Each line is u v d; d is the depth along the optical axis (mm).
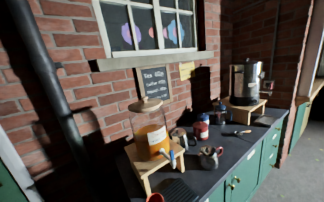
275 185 1284
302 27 1023
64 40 640
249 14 1289
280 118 1091
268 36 1214
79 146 685
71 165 760
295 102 1310
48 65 556
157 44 1068
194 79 1243
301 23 1020
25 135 619
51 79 571
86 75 722
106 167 887
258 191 1251
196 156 786
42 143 662
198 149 847
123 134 916
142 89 912
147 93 948
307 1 966
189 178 643
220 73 1479
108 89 802
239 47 1456
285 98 1235
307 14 981
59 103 601
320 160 1491
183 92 1192
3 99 559
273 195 1198
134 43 951
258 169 1110
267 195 1205
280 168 1462
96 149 825
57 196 745
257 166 1075
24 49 570
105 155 868
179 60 1034
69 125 640
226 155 760
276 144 1308
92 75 737
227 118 1197
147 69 913
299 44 1063
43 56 545
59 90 599
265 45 1251
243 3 1309
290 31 1085
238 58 1498
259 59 1325
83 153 705
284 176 1363
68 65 667
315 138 1855
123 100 874
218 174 643
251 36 1327
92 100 761
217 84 1487
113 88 821
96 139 814
